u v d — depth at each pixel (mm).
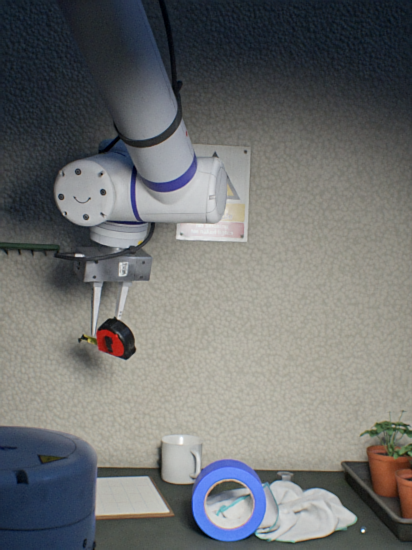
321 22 1680
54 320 1650
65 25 1636
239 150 1670
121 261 1368
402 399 1716
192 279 1671
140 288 1663
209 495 1495
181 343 1673
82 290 1653
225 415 1685
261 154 1677
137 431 1670
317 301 1695
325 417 1703
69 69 1639
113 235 1328
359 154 1694
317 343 1697
